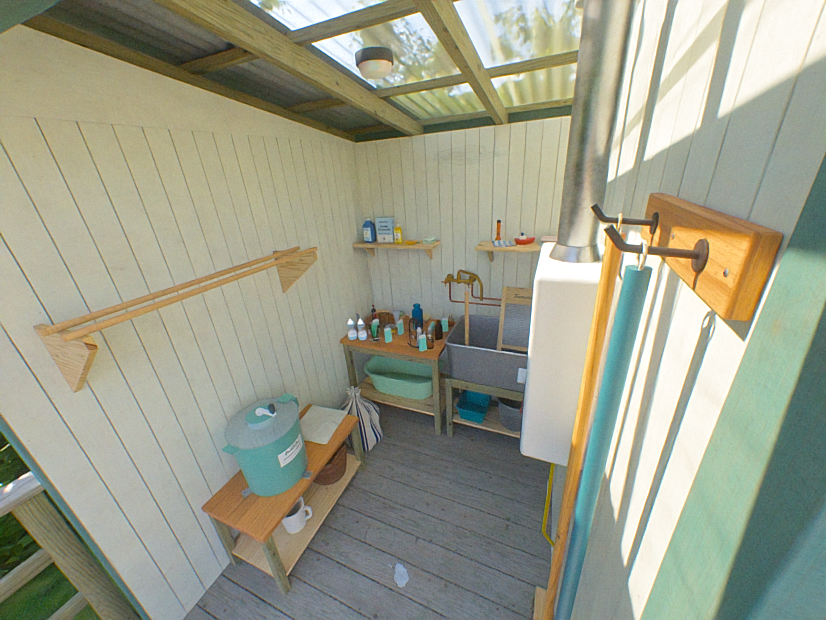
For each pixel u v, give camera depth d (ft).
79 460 3.734
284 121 5.943
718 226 0.904
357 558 5.694
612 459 2.052
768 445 0.656
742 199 0.916
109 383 3.914
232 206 5.151
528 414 2.744
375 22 3.548
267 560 4.966
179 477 4.805
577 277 2.181
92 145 3.568
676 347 1.251
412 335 7.945
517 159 6.614
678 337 1.242
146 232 4.108
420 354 7.318
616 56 1.978
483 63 4.885
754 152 0.885
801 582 0.589
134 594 4.464
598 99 2.074
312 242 6.935
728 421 0.797
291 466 5.242
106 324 3.086
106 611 4.692
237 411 5.615
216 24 3.073
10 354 3.176
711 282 0.908
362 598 5.158
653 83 2.041
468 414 7.668
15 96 3.057
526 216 6.968
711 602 0.795
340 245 7.856
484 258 7.705
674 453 1.172
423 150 7.294
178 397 4.673
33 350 3.312
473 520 6.154
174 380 4.598
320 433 6.427
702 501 0.877
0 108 2.985
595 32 1.971
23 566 3.933
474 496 6.596
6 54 2.990
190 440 4.901
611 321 2.188
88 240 3.611
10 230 3.099
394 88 5.585
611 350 1.186
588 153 2.204
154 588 4.648
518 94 6.264
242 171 5.252
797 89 0.748
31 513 3.882
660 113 1.817
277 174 5.905
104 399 3.886
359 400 7.718
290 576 5.516
